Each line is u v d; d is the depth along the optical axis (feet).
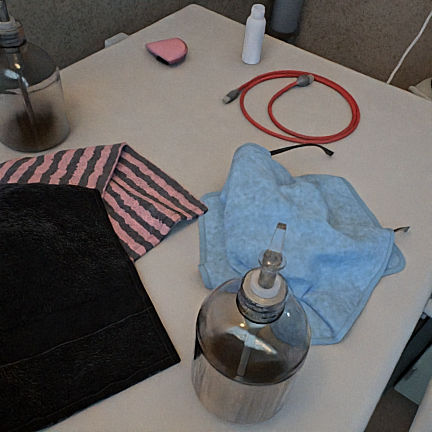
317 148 2.056
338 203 1.826
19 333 1.336
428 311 1.650
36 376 1.279
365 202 1.855
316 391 1.337
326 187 1.868
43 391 1.257
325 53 4.450
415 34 3.907
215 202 1.781
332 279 1.566
